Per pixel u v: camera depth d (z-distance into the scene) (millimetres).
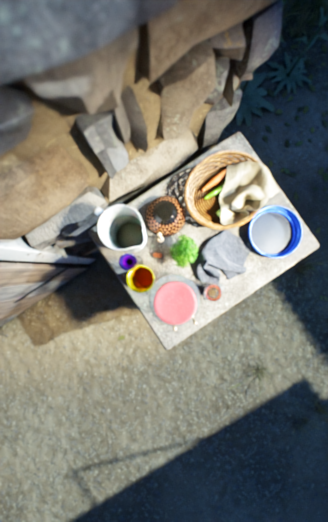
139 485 1223
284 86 1306
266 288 1261
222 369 1245
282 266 707
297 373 1242
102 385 1244
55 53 239
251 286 705
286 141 1289
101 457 1229
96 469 1227
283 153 1290
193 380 1243
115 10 235
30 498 1223
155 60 351
